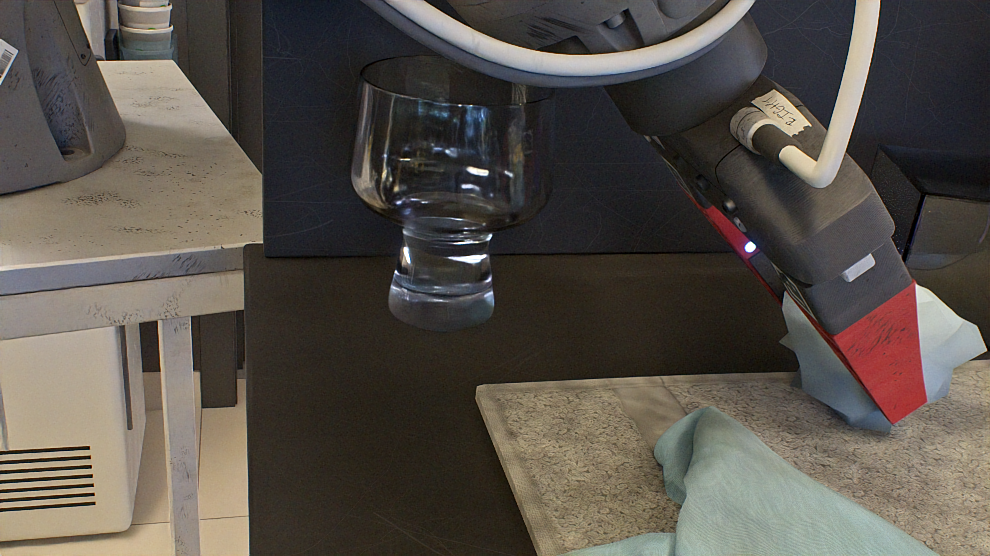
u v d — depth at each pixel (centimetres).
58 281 50.9
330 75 45.9
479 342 43.4
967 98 55.1
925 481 36.2
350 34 45.3
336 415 37.1
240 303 56.5
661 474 35.0
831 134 25.1
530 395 39.0
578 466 34.9
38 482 151.7
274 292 45.9
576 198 51.9
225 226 56.8
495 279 49.5
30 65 59.1
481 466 35.1
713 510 29.1
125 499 157.4
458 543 31.2
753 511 28.7
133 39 139.4
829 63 52.0
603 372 42.0
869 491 35.3
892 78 53.3
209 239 54.9
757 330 47.2
